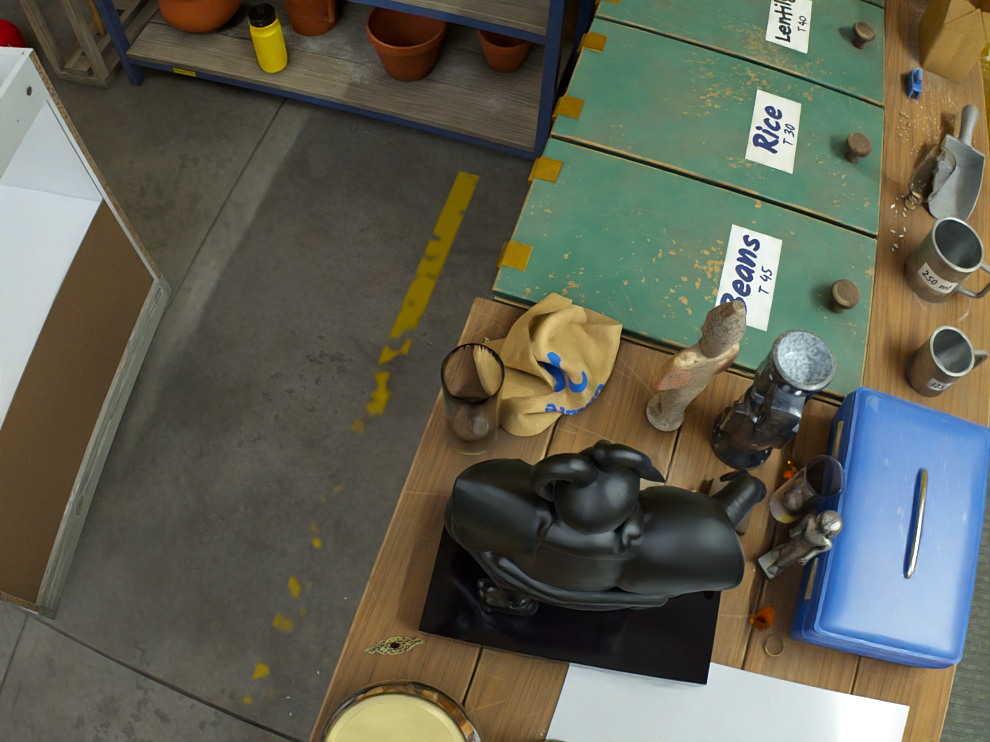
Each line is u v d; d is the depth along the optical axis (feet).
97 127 6.929
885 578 2.226
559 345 2.677
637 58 3.347
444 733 1.849
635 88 3.273
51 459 4.938
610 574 1.732
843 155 3.168
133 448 5.675
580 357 2.658
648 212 3.013
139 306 5.822
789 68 3.365
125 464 5.621
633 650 2.298
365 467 5.672
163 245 6.399
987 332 2.891
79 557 5.313
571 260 2.917
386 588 2.470
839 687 2.338
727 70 3.340
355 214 6.545
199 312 6.150
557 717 2.305
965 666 5.043
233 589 5.279
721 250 2.952
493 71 6.623
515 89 6.543
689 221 3.001
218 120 6.951
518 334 2.610
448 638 2.328
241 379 5.926
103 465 5.599
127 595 5.220
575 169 3.087
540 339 2.606
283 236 6.448
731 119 3.221
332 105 6.587
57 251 4.884
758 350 2.784
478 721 2.303
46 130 4.402
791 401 2.214
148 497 5.526
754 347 2.789
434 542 2.535
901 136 3.285
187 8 6.363
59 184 4.958
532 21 5.191
